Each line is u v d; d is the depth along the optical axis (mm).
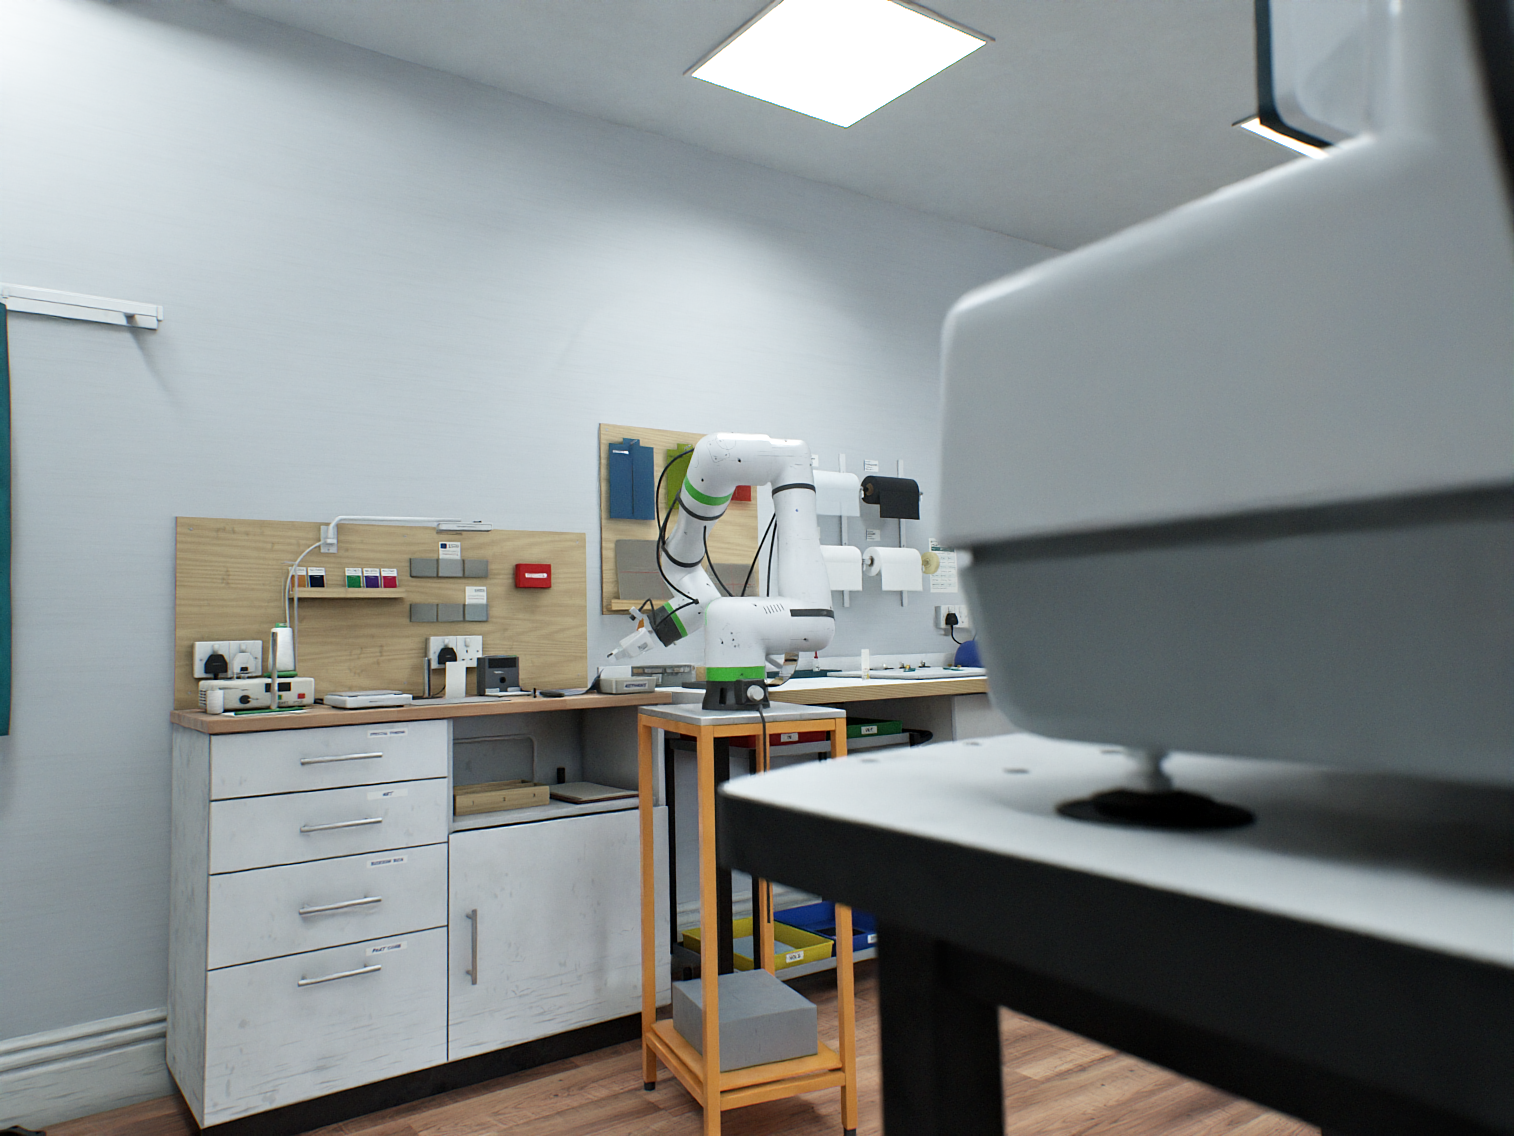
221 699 2437
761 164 3868
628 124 3548
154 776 2664
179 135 2787
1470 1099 191
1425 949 196
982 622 347
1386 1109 275
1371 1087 278
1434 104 230
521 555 3206
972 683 3303
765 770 2237
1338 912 219
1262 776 412
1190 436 275
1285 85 568
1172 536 288
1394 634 242
